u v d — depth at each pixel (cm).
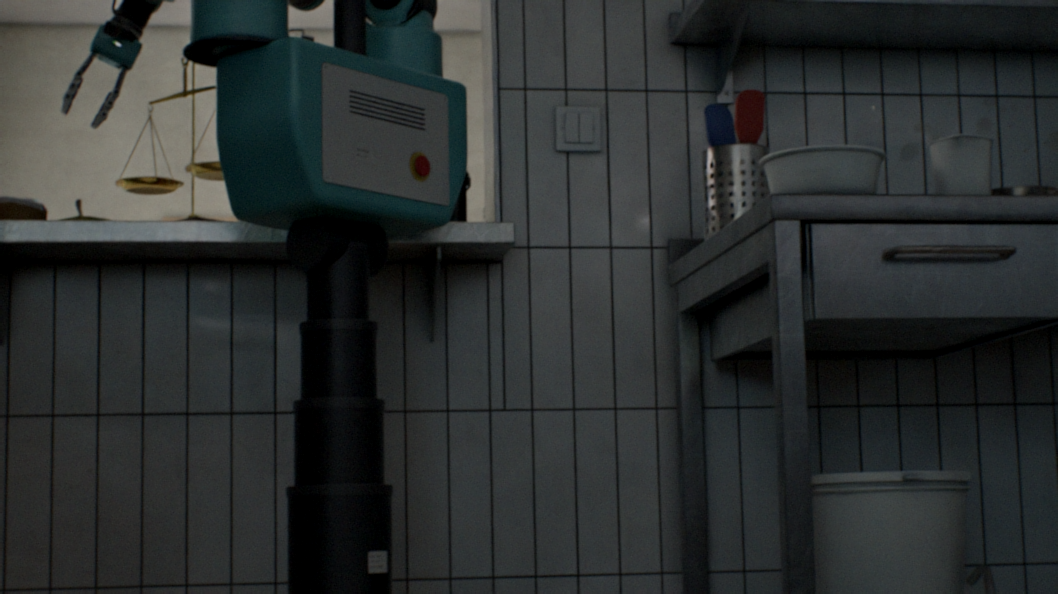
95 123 323.1
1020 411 336.8
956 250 259.1
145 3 328.1
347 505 265.5
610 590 320.9
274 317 319.2
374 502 267.8
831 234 261.4
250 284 319.3
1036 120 345.7
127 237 297.5
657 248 331.2
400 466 318.6
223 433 314.9
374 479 269.8
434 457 319.7
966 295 263.1
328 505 265.3
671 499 324.8
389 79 275.8
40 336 312.7
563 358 325.6
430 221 280.7
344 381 270.1
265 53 263.7
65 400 311.8
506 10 333.3
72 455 310.6
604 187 331.3
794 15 319.2
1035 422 336.9
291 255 275.0
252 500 314.0
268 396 316.9
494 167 328.5
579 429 324.2
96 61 797.4
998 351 337.9
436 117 283.5
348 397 268.7
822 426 330.8
